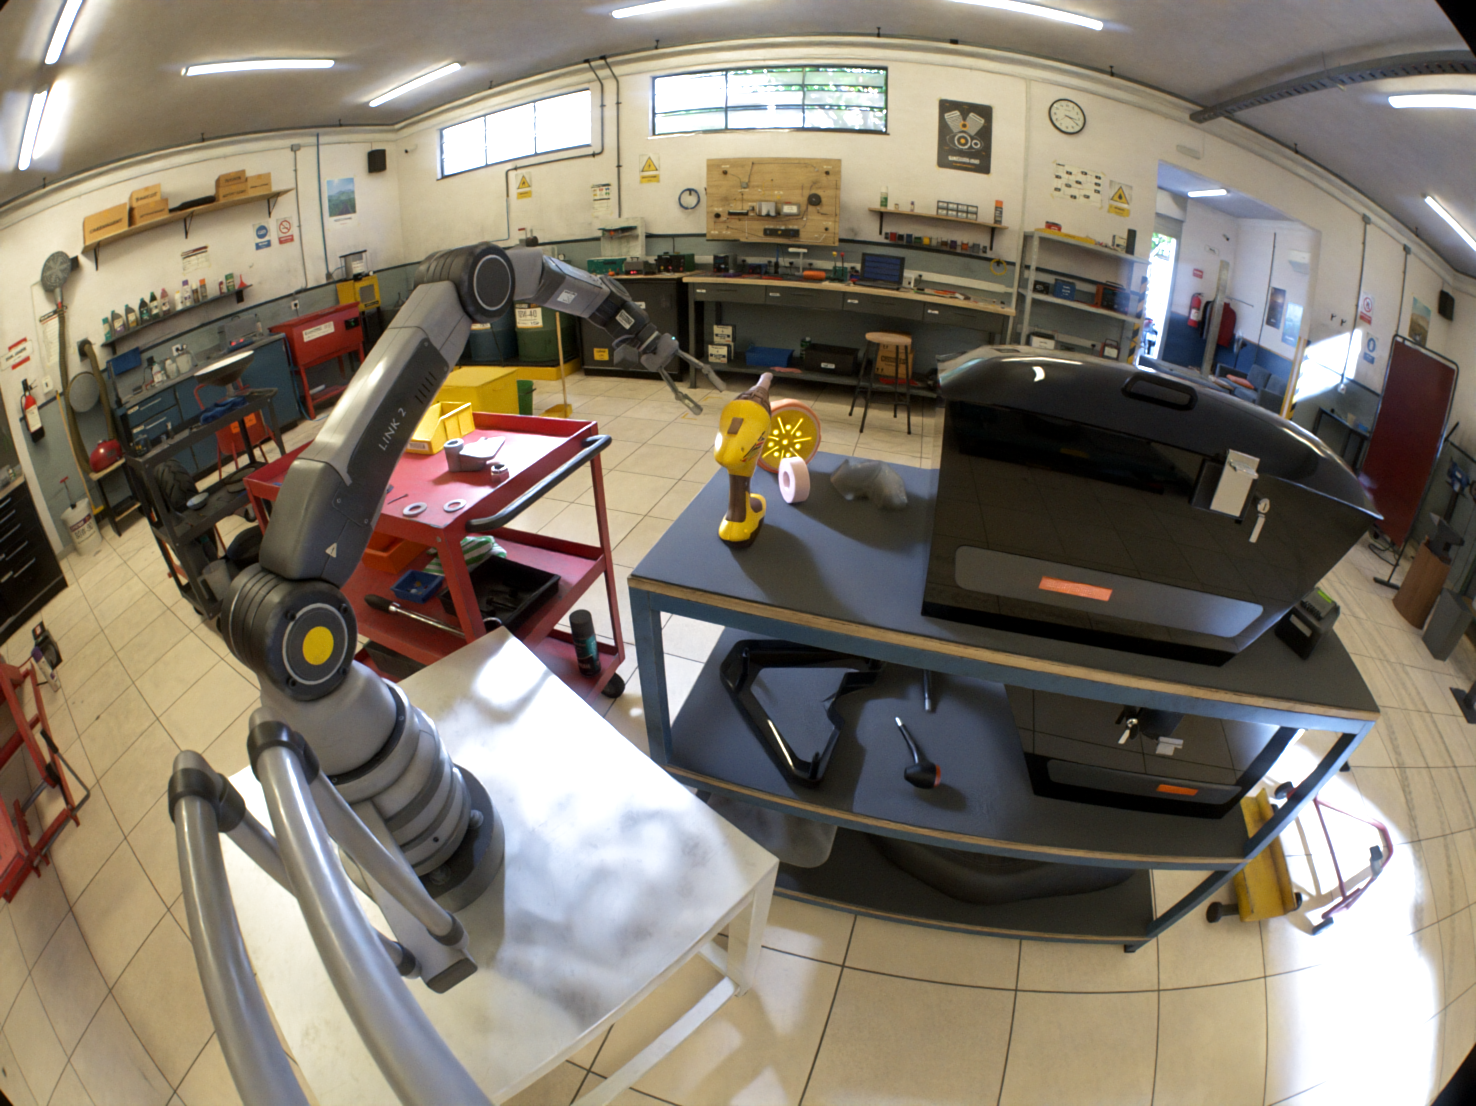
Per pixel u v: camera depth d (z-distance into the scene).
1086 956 0.866
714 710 1.008
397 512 0.949
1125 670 0.531
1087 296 3.441
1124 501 0.475
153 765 1.136
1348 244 1.971
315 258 4.141
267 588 0.322
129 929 0.634
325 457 0.355
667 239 4.369
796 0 2.371
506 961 0.434
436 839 0.448
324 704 0.356
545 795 0.618
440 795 0.459
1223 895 0.873
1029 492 0.510
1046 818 0.765
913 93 3.086
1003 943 0.946
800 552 0.744
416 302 0.428
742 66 3.357
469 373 3.342
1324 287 2.327
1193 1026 0.605
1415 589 1.552
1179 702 0.514
